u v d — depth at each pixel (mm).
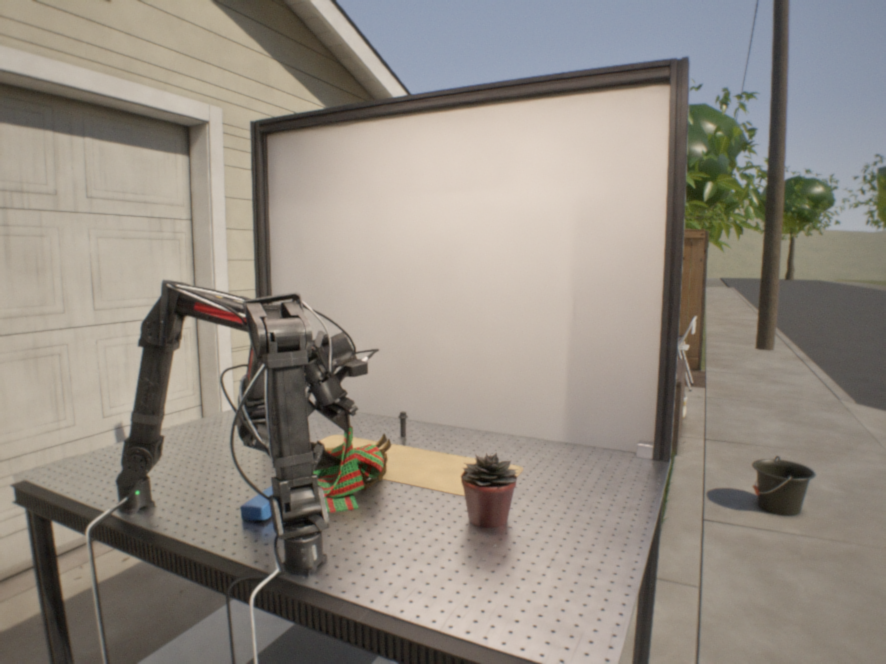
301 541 836
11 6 2011
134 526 994
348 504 1094
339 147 1693
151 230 2839
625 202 1337
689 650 1895
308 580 830
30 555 2352
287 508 859
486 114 1469
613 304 1380
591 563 879
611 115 1327
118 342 2706
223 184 3040
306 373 1083
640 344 1361
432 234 1584
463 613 752
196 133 2965
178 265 3006
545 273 1449
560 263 1428
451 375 1610
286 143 1784
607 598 783
